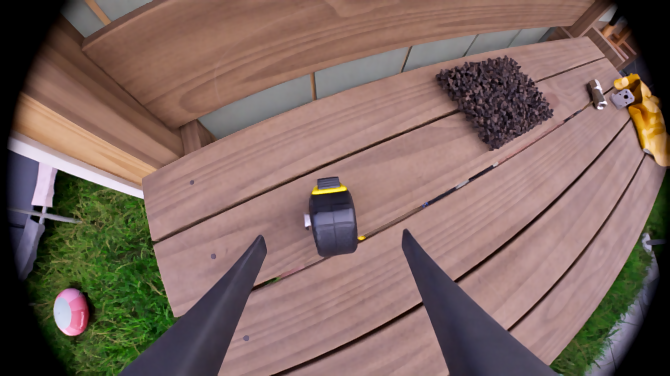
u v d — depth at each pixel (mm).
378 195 224
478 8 258
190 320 75
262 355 173
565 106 288
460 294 84
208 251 199
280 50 214
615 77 351
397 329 186
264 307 187
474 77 259
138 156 196
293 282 196
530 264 207
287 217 214
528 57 318
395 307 192
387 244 210
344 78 365
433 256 208
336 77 354
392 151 240
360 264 203
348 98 259
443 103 265
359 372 172
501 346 58
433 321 89
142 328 829
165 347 61
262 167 228
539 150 254
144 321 851
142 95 173
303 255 203
